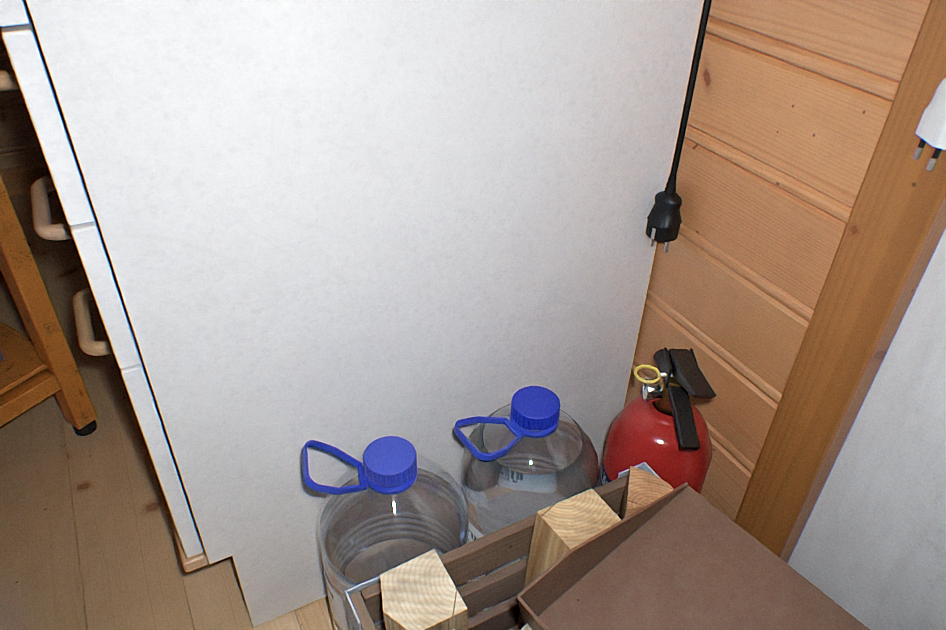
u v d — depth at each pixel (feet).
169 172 1.814
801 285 2.301
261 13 1.714
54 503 3.461
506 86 2.140
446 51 1.990
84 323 2.520
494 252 2.475
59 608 3.030
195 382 2.190
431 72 2.003
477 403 2.869
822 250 2.196
